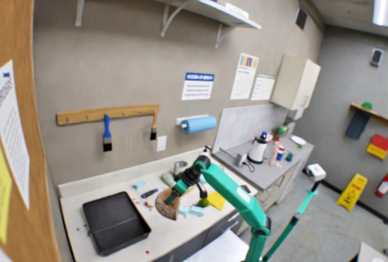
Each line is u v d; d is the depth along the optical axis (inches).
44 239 10.10
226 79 59.24
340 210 97.51
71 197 37.51
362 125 96.94
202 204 43.11
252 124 83.77
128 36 33.83
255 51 63.55
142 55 37.67
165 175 50.93
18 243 5.38
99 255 27.45
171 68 44.01
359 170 102.59
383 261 35.42
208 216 42.37
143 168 50.14
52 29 24.18
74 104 32.09
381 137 88.37
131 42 34.80
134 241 30.97
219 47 51.36
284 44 76.05
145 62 38.86
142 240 32.91
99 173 41.92
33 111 18.77
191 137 59.55
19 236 5.78
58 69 27.59
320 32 103.90
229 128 71.78
